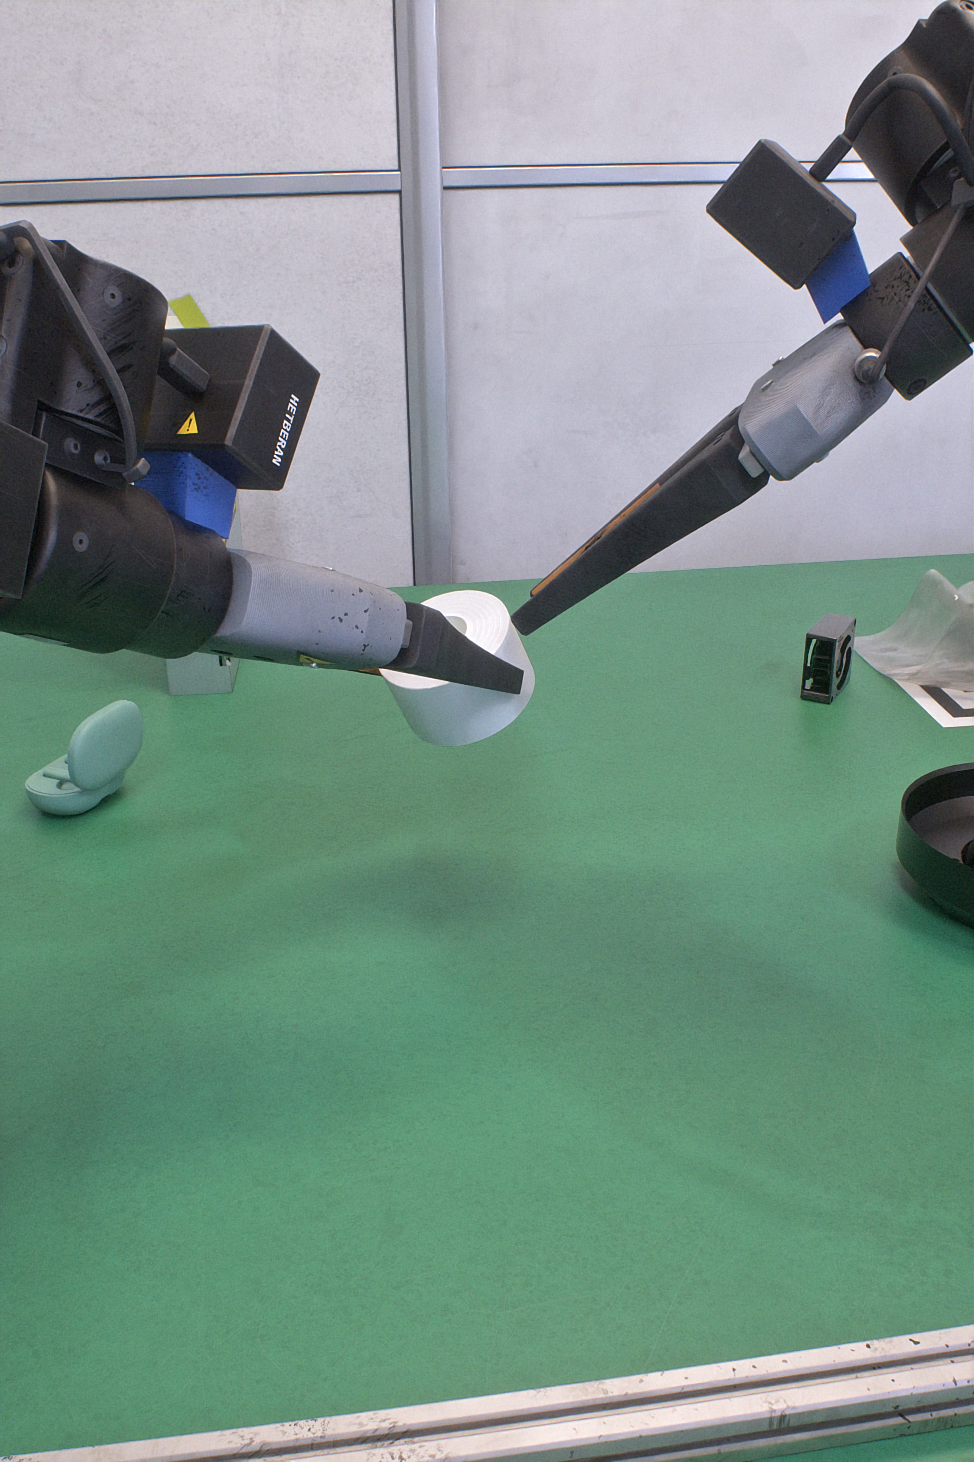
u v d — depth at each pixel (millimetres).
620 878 673
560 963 607
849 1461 379
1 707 878
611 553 554
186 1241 459
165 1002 584
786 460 489
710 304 1172
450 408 1171
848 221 480
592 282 1147
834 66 1107
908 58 498
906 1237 456
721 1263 447
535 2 1049
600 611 1029
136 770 791
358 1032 563
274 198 1041
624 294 1156
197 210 1035
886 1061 541
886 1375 382
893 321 498
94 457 404
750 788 760
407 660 483
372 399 1118
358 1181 484
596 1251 453
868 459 1258
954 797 693
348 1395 402
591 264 1141
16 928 638
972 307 486
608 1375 408
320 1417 373
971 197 473
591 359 1174
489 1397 378
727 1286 438
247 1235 461
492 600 617
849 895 655
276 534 1152
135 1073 541
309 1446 366
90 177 1012
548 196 1112
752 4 1076
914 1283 438
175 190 1024
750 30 1084
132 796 761
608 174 1110
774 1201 472
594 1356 414
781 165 479
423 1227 464
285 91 1011
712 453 509
